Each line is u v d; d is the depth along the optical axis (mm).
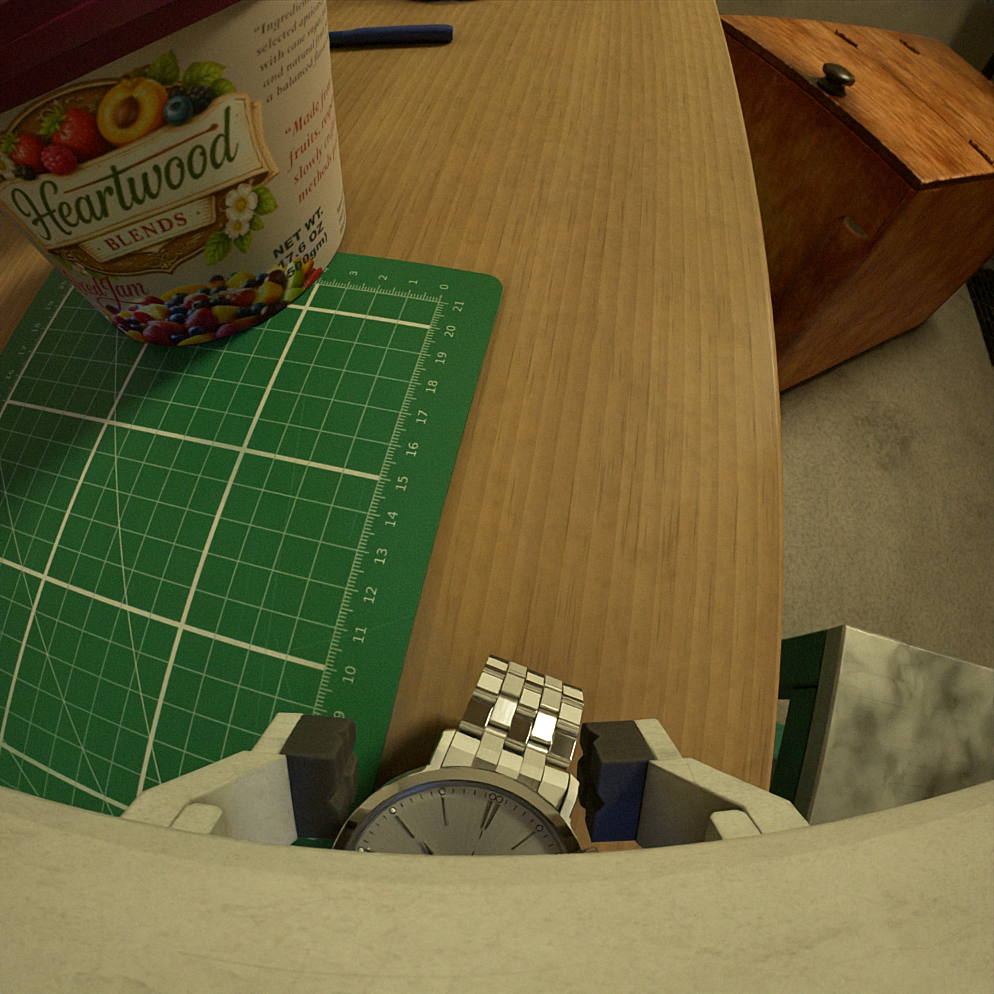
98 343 150
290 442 143
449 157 189
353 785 96
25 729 111
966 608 1040
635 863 51
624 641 135
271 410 145
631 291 171
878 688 227
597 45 231
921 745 219
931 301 1084
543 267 172
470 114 200
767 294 177
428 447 145
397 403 148
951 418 1210
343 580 132
